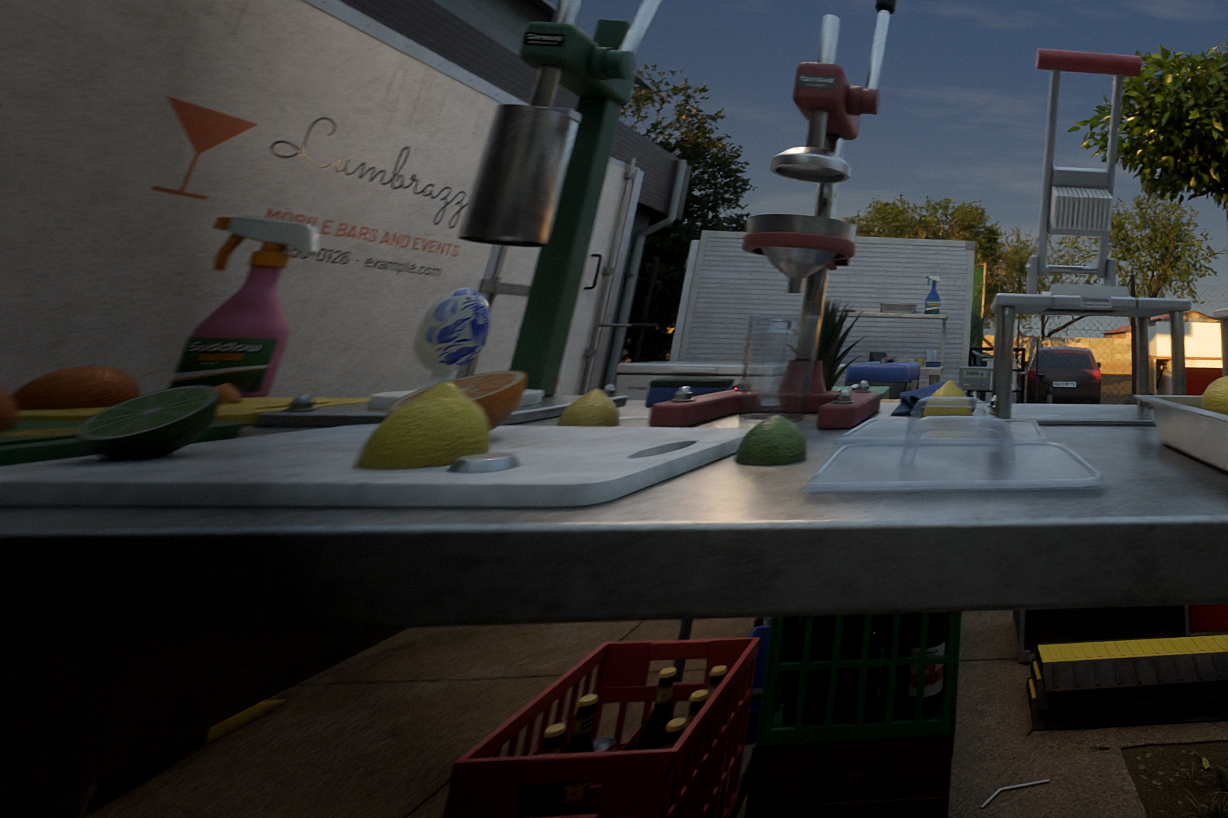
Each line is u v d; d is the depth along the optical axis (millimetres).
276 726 1706
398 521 298
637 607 293
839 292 5003
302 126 1909
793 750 982
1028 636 2142
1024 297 767
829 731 992
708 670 1309
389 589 284
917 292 5077
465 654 2113
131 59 1519
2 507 308
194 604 274
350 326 2091
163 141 1587
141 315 1564
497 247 2708
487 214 716
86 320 1468
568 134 788
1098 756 1650
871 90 876
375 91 2131
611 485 343
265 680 429
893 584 309
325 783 1493
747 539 307
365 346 2147
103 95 1475
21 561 271
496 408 458
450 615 284
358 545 287
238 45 1734
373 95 2125
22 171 1338
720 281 4911
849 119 892
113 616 269
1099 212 911
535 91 790
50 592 269
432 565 288
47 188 1394
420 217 2330
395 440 362
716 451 465
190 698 388
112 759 353
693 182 9887
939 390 738
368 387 2166
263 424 586
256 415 603
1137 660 1873
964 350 4996
